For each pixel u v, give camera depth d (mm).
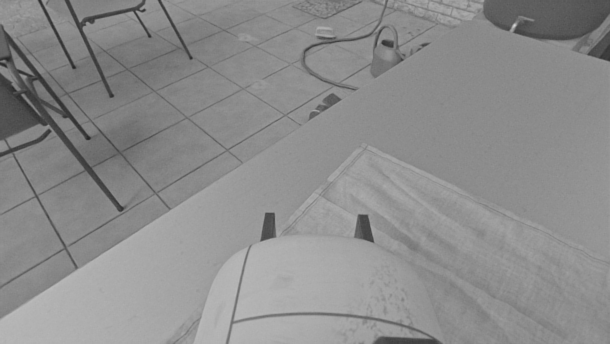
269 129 1735
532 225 253
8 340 212
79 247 1301
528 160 300
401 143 320
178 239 257
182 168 1567
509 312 210
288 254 92
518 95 365
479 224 256
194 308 221
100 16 1747
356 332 72
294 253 92
